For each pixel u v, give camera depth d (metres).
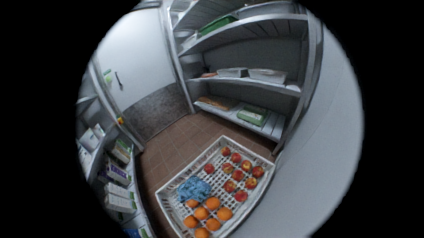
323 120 0.130
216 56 0.881
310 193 0.069
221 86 1.165
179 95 1.176
